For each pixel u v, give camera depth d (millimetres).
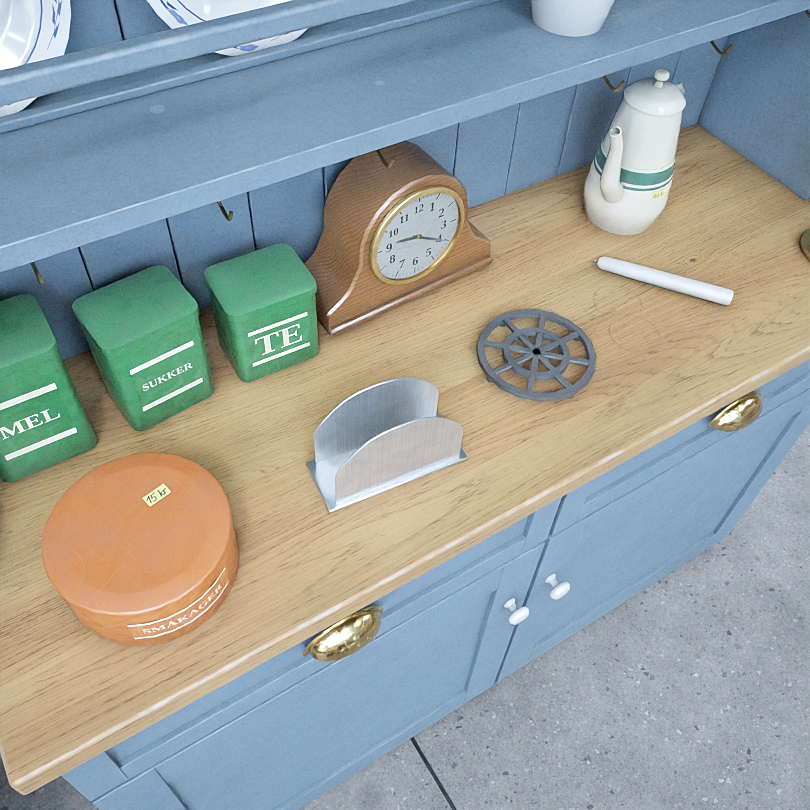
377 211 922
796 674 1668
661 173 1098
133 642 759
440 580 999
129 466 797
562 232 1171
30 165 652
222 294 894
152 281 866
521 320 1057
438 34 811
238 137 688
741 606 1757
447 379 989
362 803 1482
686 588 1778
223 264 924
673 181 1259
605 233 1174
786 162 1245
